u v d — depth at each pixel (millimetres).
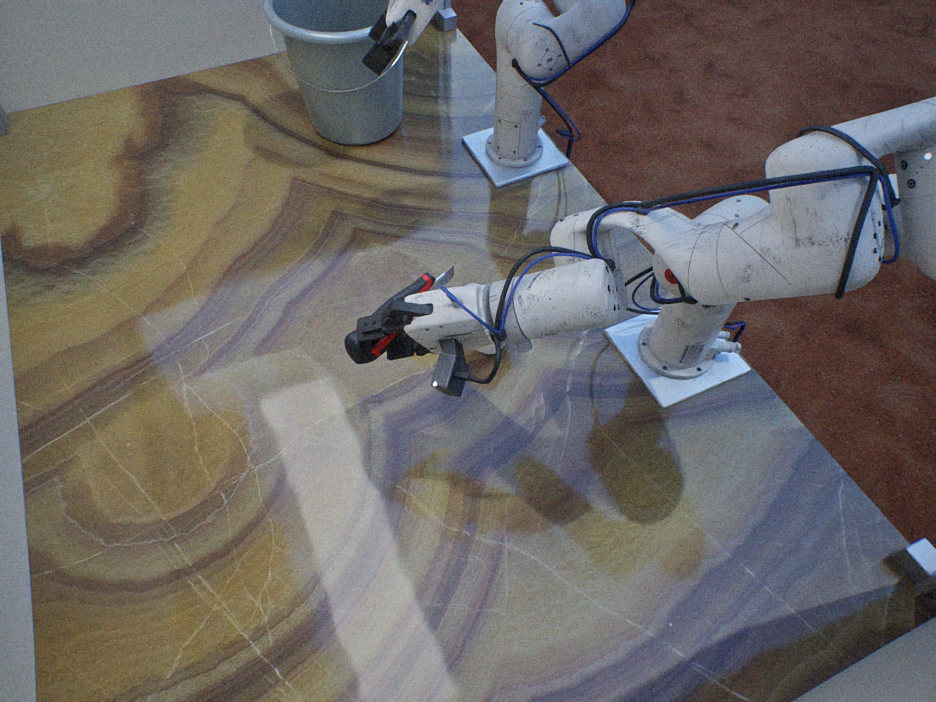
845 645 836
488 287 750
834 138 548
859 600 868
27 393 1042
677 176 2760
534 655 824
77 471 965
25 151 1386
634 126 2958
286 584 872
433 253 1230
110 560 890
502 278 1195
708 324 957
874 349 2242
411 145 1417
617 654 826
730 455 989
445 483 956
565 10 1124
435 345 779
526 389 1053
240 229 1260
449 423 1015
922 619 857
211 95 1510
